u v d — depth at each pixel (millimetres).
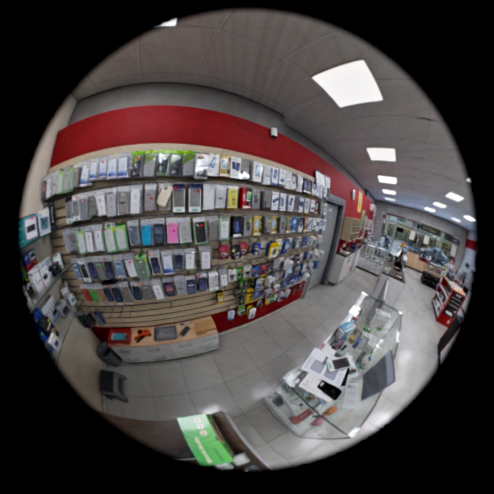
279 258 1604
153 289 914
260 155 1192
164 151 697
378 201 5349
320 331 1665
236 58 405
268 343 1537
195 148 873
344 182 2267
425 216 2632
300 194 1598
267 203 1258
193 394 708
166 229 952
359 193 2957
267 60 417
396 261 1849
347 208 2622
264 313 1979
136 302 923
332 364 485
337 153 2061
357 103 590
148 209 780
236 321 1703
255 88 828
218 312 1461
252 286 1478
